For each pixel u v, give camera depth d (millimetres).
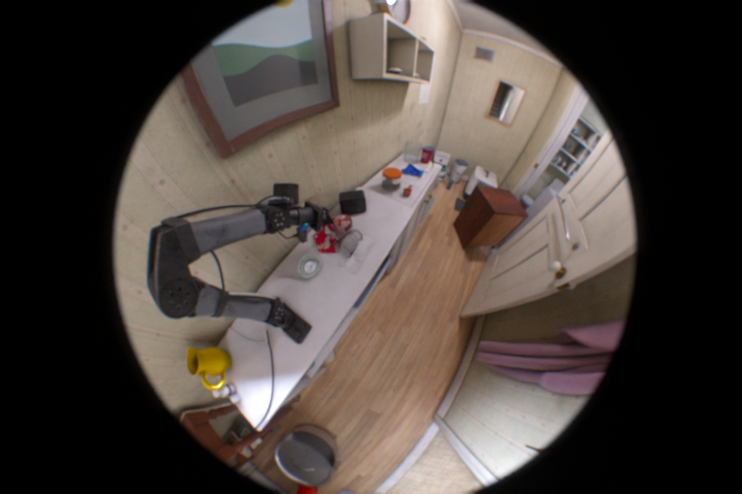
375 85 457
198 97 90
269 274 520
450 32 496
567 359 202
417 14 244
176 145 111
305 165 443
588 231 267
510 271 803
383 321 1134
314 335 404
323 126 409
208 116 129
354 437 626
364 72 321
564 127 510
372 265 535
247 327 395
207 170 196
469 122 1480
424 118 1100
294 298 465
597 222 223
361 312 1173
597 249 202
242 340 368
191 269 233
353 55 276
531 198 1422
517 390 358
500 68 715
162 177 111
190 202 188
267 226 280
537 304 548
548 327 407
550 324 403
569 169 772
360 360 970
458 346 995
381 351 1008
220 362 270
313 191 541
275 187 328
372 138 673
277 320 324
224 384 268
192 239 116
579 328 210
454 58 861
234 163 246
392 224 636
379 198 727
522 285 586
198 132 138
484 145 1595
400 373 913
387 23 178
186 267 109
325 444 568
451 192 2020
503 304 654
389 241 589
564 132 542
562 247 403
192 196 188
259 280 482
